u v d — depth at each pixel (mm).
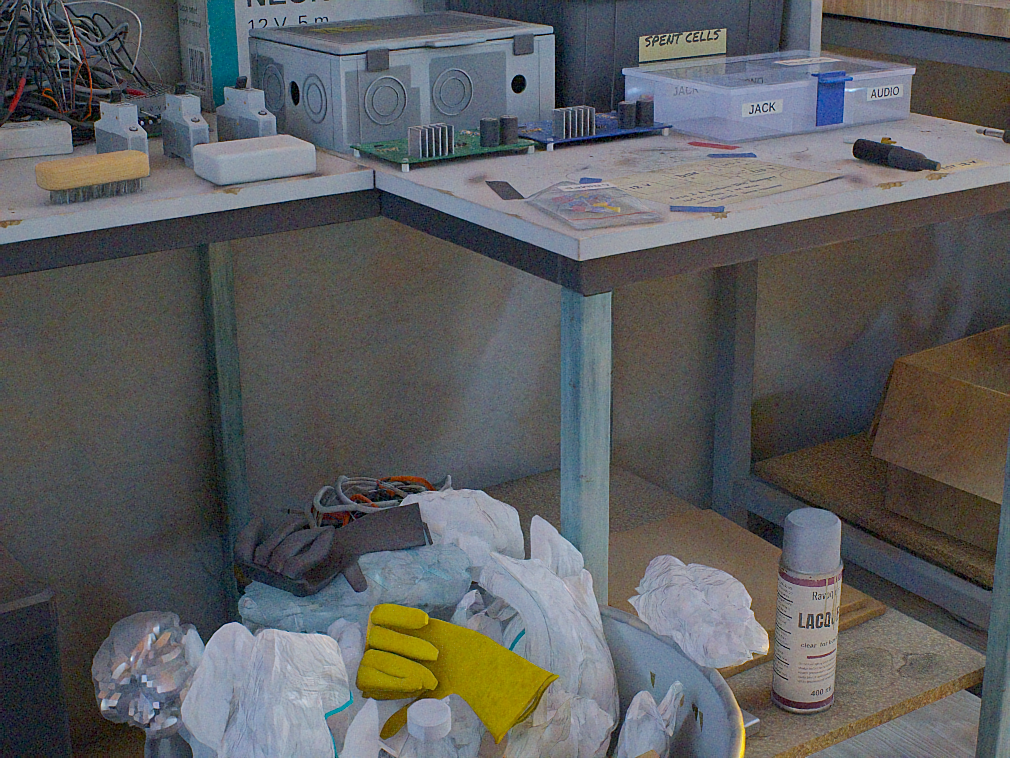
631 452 2358
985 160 1472
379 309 2051
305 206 1441
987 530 2100
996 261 2703
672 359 2353
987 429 2044
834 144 1548
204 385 1943
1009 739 1736
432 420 2144
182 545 1985
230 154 1392
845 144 1547
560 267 1259
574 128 1540
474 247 1359
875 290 2555
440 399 2142
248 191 1395
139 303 1867
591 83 1676
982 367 2292
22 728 1269
